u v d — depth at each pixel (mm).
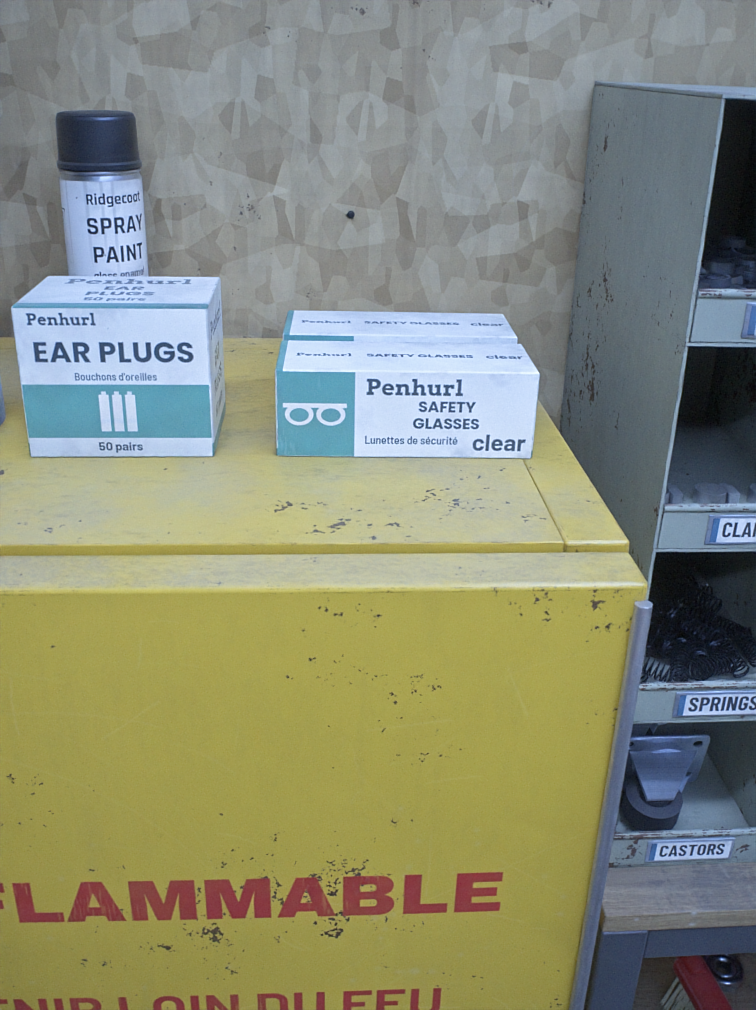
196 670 513
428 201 873
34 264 875
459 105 840
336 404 628
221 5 796
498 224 885
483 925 604
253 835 562
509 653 520
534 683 529
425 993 627
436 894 590
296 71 821
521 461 645
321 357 644
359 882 582
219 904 583
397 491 596
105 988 608
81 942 590
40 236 865
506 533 547
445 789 556
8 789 538
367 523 554
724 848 818
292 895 583
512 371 625
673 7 817
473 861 581
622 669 529
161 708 521
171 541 528
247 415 714
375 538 537
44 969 599
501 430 640
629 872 818
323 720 531
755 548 699
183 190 856
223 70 817
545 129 852
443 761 548
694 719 761
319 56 817
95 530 538
